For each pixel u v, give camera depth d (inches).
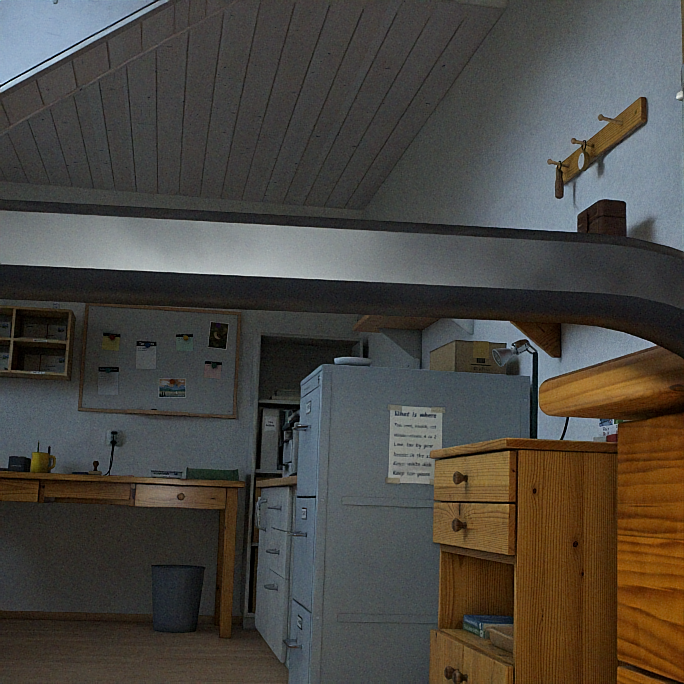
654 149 92.88
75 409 221.57
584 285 13.26
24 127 191.59
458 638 100.00
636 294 13.36
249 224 12.65
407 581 113.35
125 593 217.93
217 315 229.00
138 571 219.00
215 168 211.86
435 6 139.50
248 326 230.27
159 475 202.34
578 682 84.52
